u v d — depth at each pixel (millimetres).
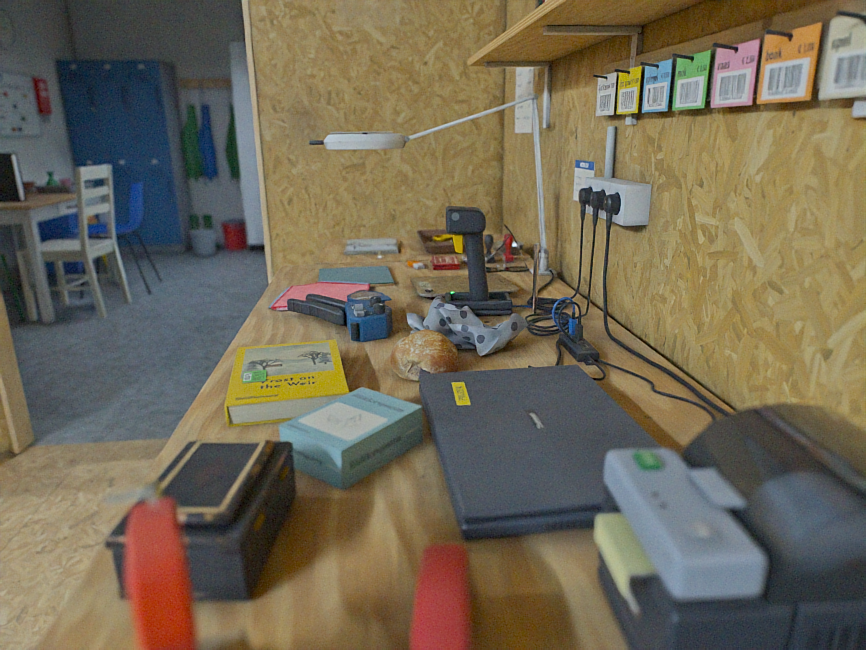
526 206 1896
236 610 468
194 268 5520
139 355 3339
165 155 5944
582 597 477
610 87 1144
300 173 2134
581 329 991
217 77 6191
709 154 870
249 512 486
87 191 3866
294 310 1216
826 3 624
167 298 4508
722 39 806
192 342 3539
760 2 745
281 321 1194
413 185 2186
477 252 1195
